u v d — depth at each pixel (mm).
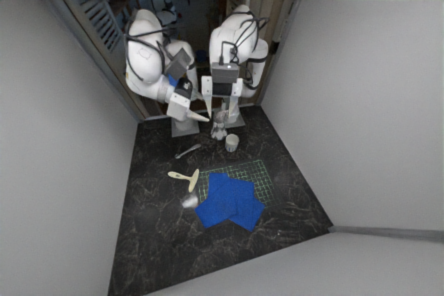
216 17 2389
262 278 341
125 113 747
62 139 383
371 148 393
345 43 410
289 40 625
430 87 278
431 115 283
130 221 556
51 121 363
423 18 272
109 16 1006
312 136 594
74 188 392
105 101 597
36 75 347
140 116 1236
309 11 505
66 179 374
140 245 511
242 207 593
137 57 263
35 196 302
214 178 669
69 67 447
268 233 545
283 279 311
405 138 324
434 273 213
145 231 537
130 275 463
